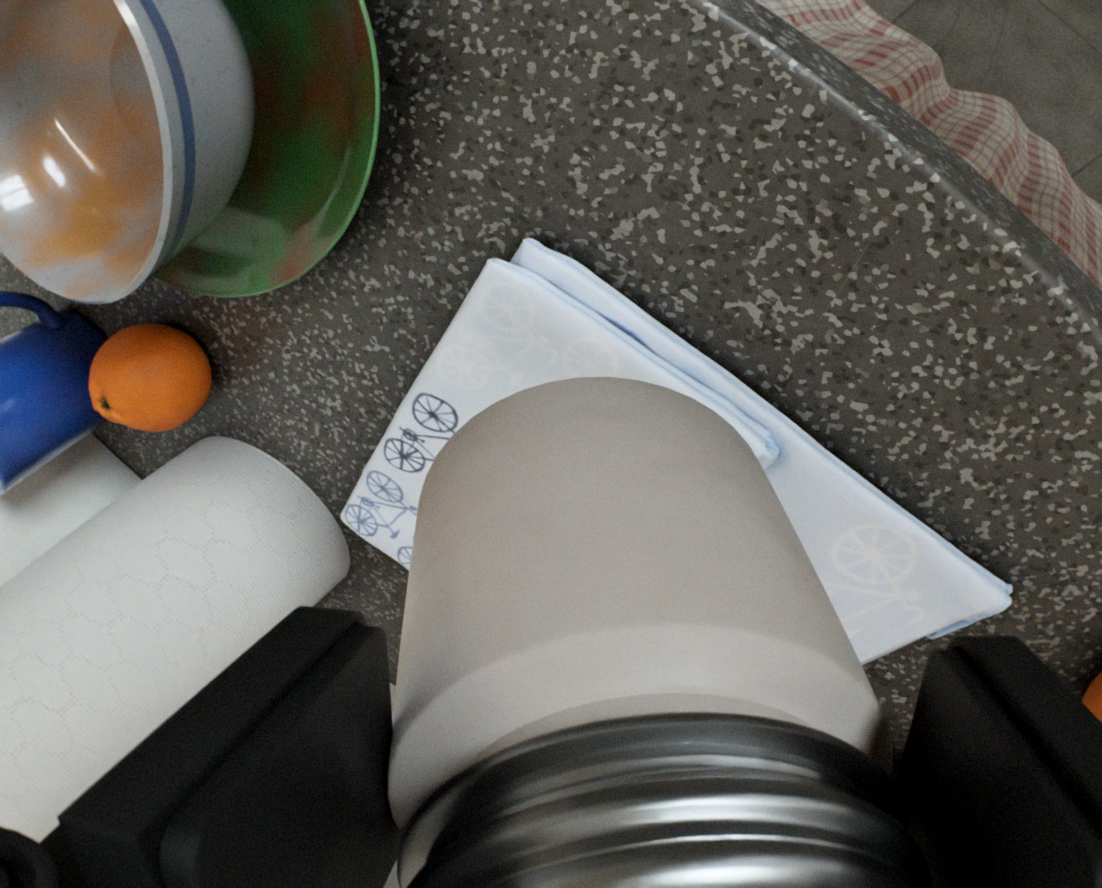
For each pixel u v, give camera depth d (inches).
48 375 14.80
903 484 9.92
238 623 14.18
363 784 2.60
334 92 9.41
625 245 9.60
